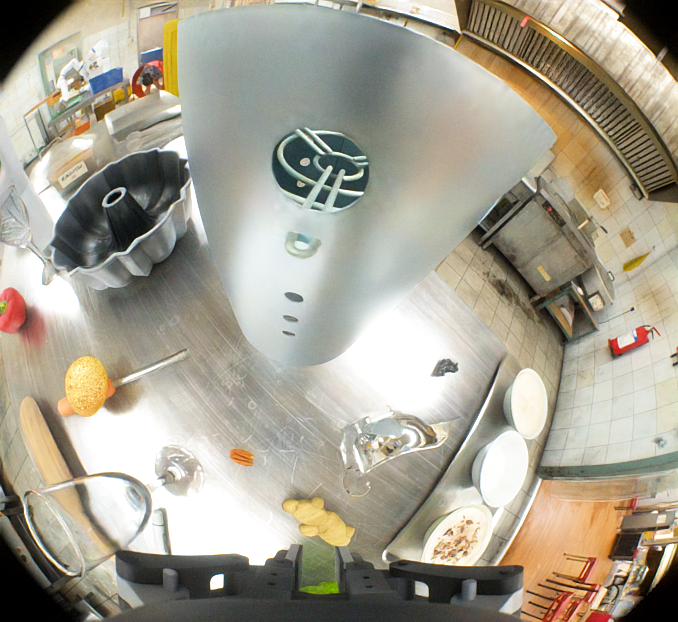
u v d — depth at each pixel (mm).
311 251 76
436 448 284
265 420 246
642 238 928
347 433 266
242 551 161
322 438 255
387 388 304
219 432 223
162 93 476
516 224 1555
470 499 257
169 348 242
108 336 213
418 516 233
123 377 195
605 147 819
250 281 117
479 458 257
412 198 61
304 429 254
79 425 147
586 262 1239
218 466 205
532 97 1037
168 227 230
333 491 229
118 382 189
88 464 130
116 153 336
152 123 402
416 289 389
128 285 250
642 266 1037
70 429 136
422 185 56
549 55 545
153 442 188
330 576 169
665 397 424
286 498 211
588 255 1197
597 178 1063
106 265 168
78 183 268
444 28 921
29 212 120
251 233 82
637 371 781
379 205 63
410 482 255
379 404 292
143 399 205
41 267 181
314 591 131
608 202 1092
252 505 196
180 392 226
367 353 317
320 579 164
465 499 256
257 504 198
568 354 1710
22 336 127
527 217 1446
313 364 282
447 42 1081
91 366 154
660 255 794
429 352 346
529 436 278
